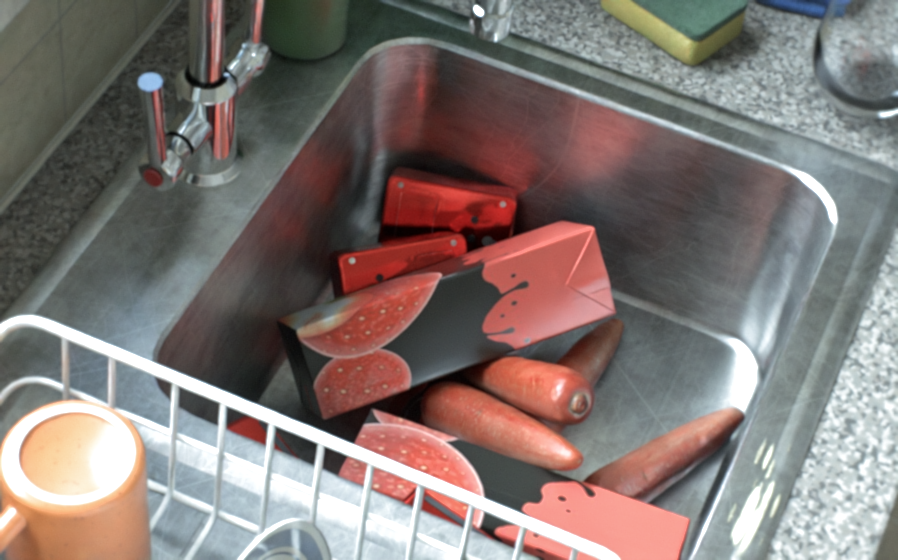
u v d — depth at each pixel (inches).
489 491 54.63
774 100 60.03
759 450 51.07
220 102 53.48
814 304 54.57
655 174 60.05
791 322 59.00
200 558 47.77
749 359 62.08
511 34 60.73
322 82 58.69
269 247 57.03
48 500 42.69
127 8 57.60
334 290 60.54
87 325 51.86
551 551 53.56
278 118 57.53
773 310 60.76
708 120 59.06
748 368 61.90
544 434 55.39
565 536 42.94
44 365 50.87
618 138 59.79
